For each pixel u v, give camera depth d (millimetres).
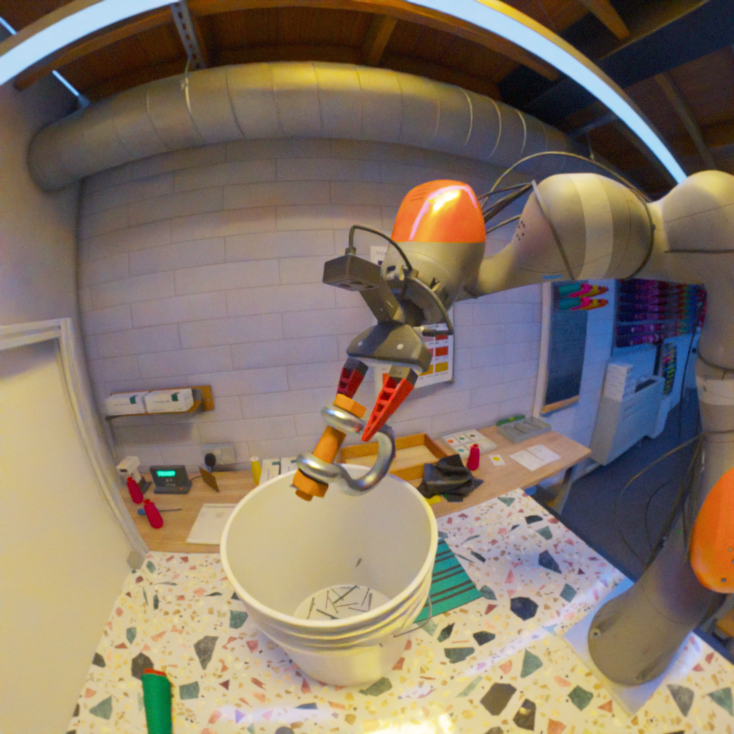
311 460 237
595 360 1586
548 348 1365
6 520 158
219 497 923
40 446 305
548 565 482
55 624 143
